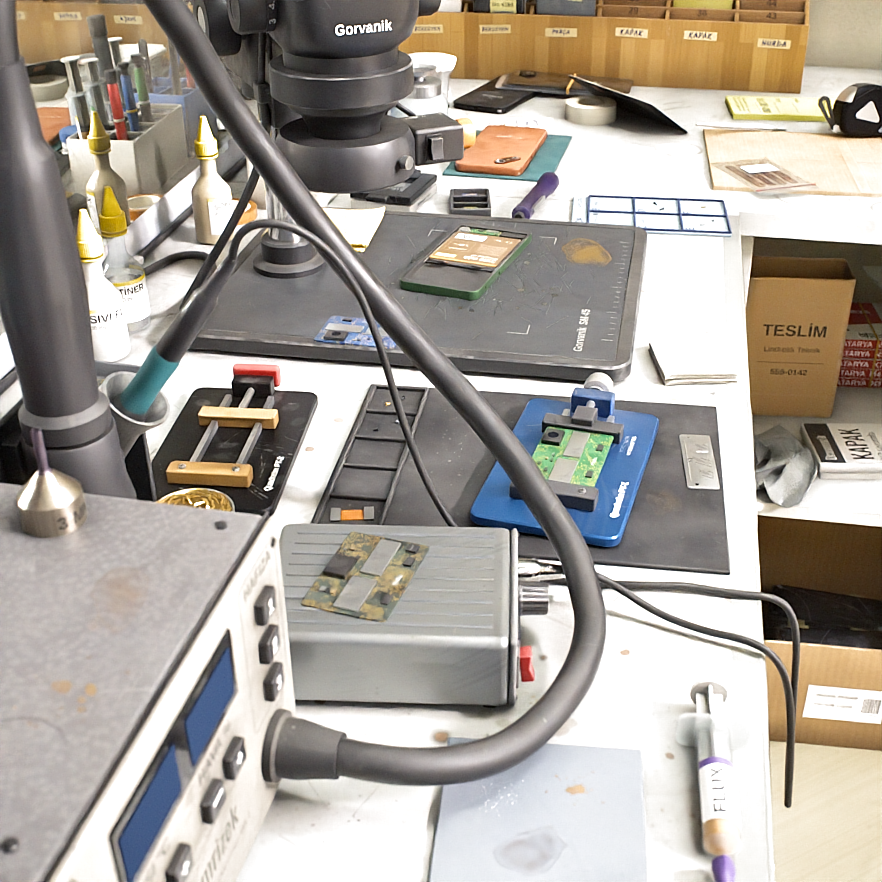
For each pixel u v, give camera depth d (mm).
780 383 1498
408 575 588
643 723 566
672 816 517
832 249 1813
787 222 1164
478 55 1599
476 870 490
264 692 486
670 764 543
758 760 544
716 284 1013
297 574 591
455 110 1484
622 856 495
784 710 1548
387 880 489
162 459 759
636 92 1555
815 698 1530
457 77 1619
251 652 467
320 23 722
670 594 651
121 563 453
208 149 1059
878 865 1401
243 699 463
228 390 838
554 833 506
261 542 467
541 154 1317
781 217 1163
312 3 714
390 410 817
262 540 468
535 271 999
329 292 964
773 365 1486
